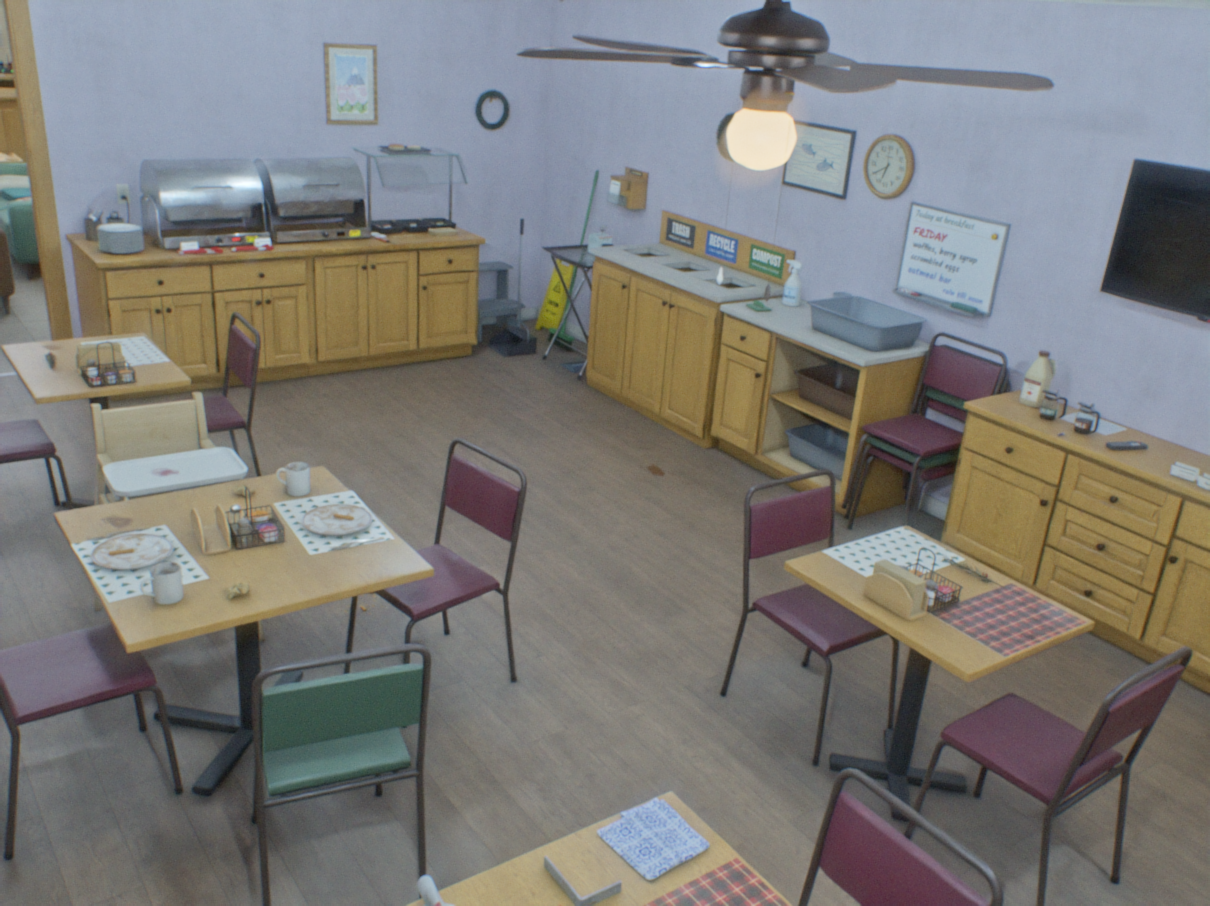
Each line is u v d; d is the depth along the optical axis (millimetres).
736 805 3725
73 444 6048
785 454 6282
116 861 3318
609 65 7656
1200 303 4563
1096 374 5099
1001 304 5441
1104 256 4976
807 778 3882
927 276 5757
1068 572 4904
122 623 3118
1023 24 5113
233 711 4004
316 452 6183
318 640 4459
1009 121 5247
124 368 4950
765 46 2585
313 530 3667
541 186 8578
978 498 5215
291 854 3385
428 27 7631
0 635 4348
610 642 4595
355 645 4444
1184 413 4804
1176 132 4641
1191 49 4544
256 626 3723
